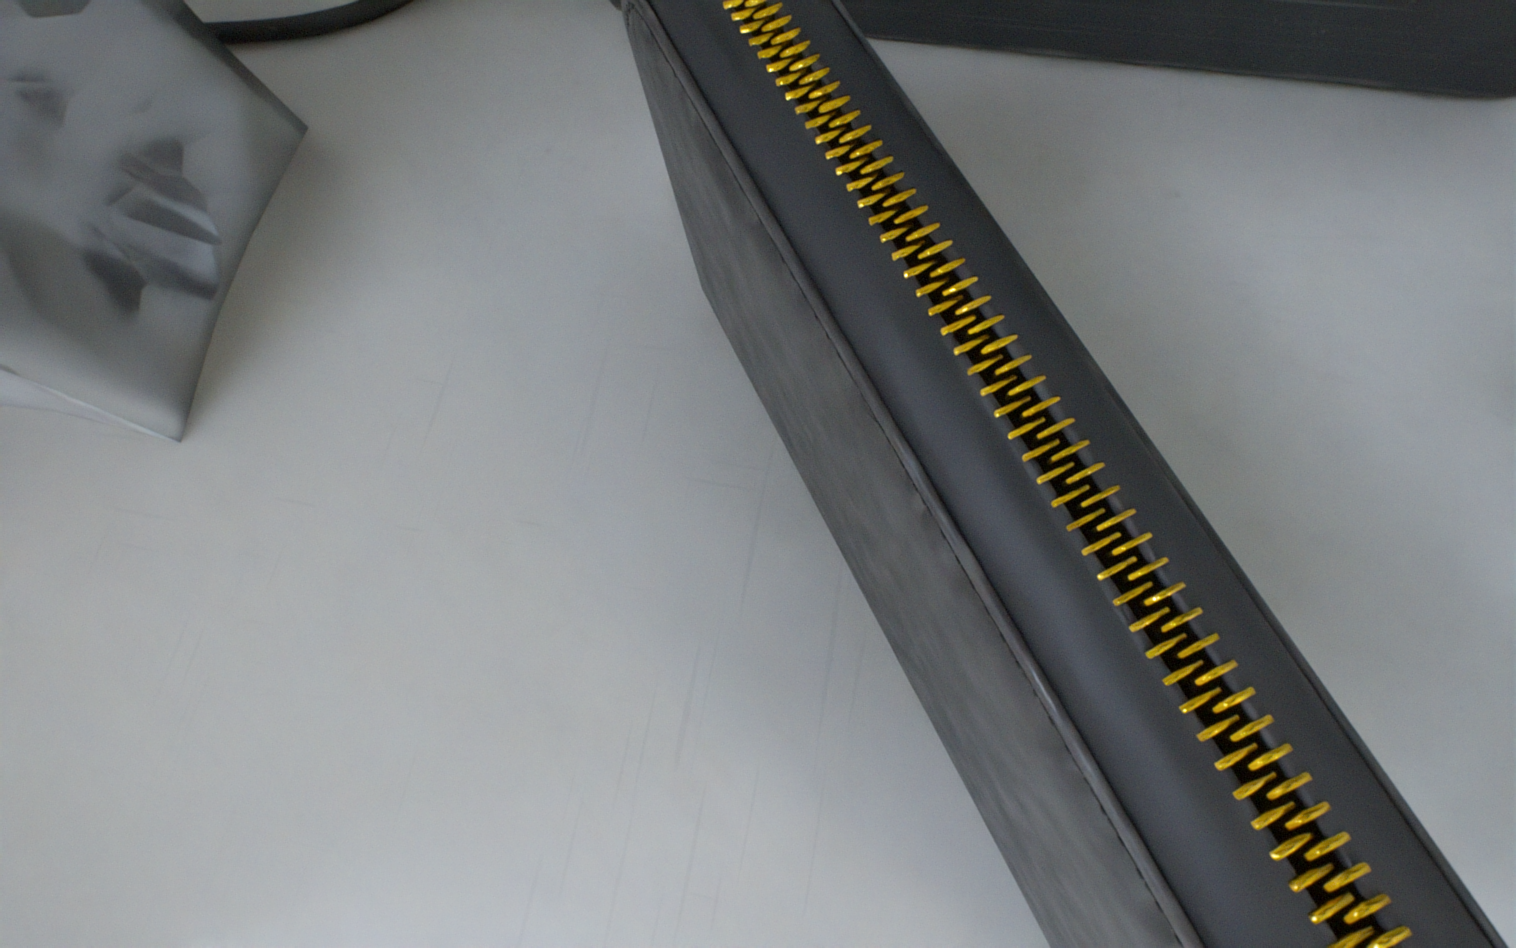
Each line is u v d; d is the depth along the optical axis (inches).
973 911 6.05
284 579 7.24
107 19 6.70
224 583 7.26
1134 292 7.62
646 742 6.59
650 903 6.21
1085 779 2.64
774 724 6.57
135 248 7.49
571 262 8.13
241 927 6.34
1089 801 2.68
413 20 9.33
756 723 6.58
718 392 7.56
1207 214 7.84
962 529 2.83
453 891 6.32
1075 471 3.46
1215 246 7.72
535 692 6.78
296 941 6.28
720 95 3.44
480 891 6.31
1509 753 6.16
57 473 7.73
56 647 7.17
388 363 7.89
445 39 9.21
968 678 3.53
